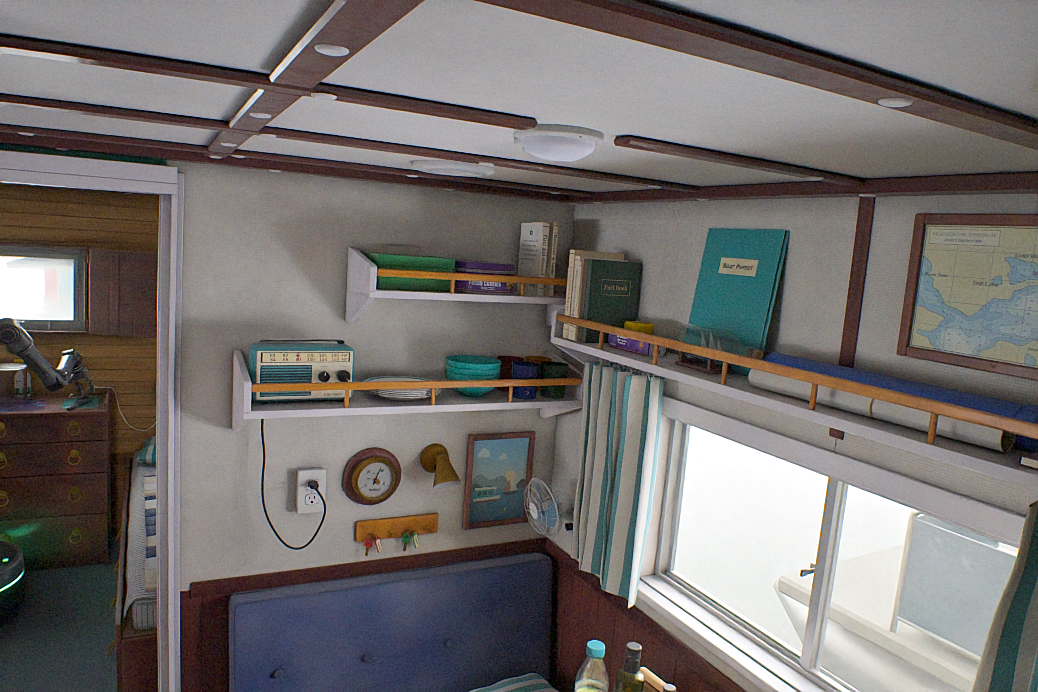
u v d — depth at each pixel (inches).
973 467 36.57
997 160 36.42
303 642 73.18
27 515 138.71
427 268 70.27
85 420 141.18
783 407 47.90
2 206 143.09
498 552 87.08
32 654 114.44
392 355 77.42
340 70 28.70
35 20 23.71
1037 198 40.37
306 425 74.25
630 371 70.76
